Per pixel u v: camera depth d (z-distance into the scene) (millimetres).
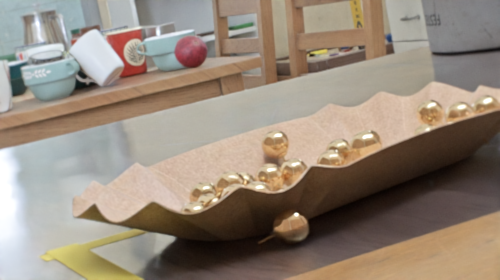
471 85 694
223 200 379
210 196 433
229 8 3728
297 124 527
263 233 414
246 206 393
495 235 347
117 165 662
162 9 5412
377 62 946
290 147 511
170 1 5426
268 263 373
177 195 468
